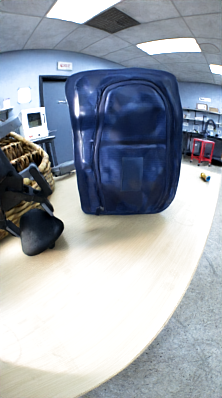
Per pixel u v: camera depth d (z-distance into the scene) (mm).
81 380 56
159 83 179
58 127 2276
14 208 279
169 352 412
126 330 129
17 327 110
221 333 403
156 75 170
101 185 297
